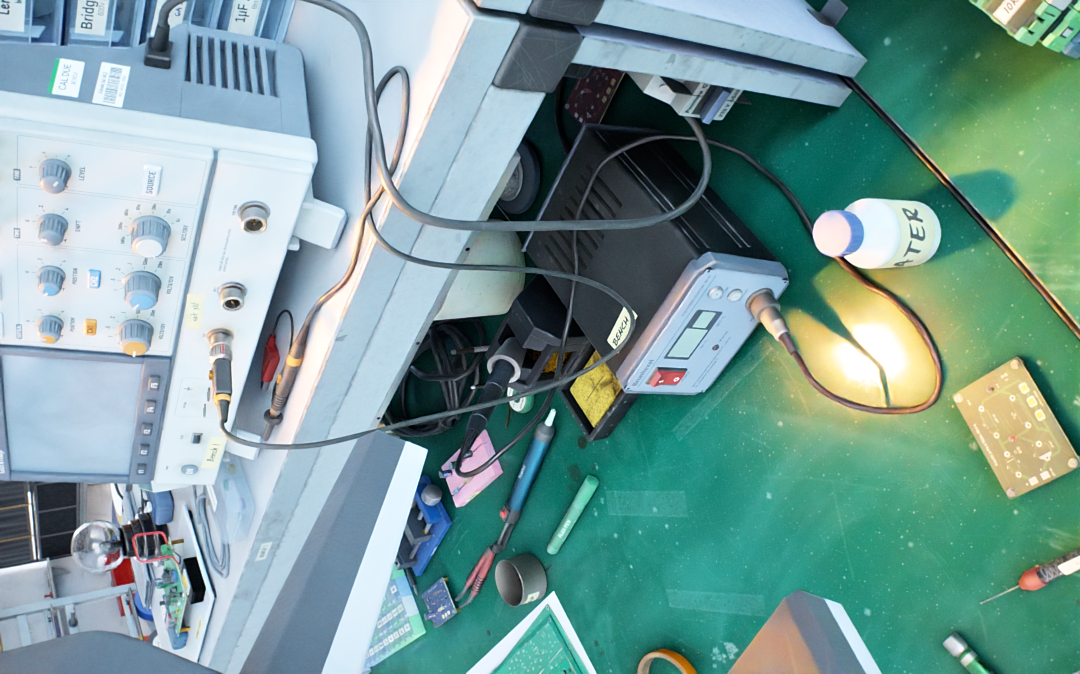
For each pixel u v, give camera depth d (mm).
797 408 652
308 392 595
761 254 638
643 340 646
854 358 605
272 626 66
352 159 501
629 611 840
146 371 561
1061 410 481
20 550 6172
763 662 111
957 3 499
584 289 704
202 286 511
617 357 678
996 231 499
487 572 1057
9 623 6074
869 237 499
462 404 1045
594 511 873
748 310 639
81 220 442
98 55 447
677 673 789
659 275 631
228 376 529
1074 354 472
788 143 634
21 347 513
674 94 545
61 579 6487
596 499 869
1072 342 473
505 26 398
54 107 402
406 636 1253
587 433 830
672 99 548
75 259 464
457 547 1118
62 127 400
